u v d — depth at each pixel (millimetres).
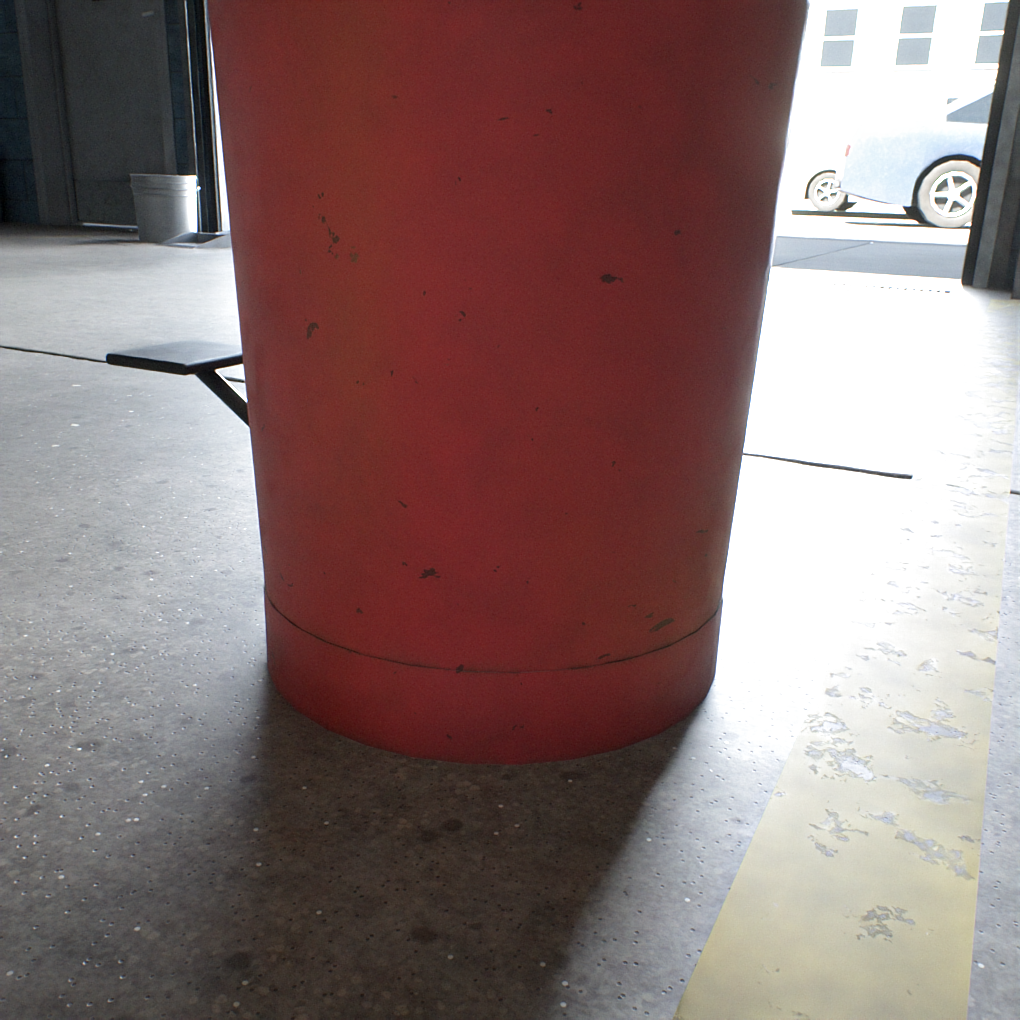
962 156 9936
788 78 440
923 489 956
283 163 416
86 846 411
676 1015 336
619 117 384
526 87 373
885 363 1684
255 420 497
